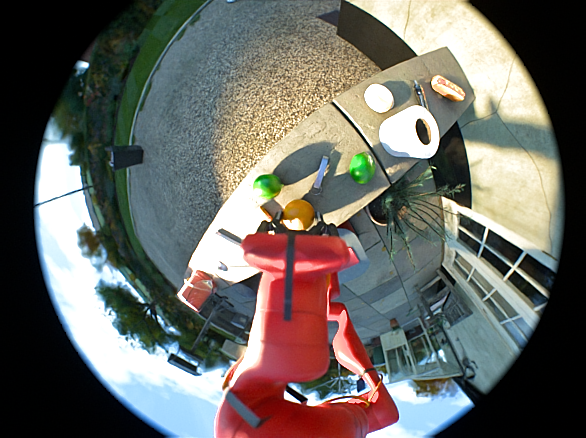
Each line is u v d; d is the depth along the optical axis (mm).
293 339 53
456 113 118
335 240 94
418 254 947
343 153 247
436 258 948
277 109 592
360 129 223
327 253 84
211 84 510
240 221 339
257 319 73
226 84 519
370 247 964
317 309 80
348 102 202
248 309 1783
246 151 703
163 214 1063
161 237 1306
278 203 305
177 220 1034
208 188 826
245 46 371
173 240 1218
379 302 1321
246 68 469
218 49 354
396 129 154
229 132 662
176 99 533
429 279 1105
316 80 495
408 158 223
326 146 246
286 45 379
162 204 1001
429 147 130
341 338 231
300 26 278
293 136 246
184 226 1041
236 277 454
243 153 709
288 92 544
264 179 238
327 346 56
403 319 1767
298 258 84
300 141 249
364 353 153
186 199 900
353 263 655
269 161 271
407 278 1096
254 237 94
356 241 610
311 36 327
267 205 311
